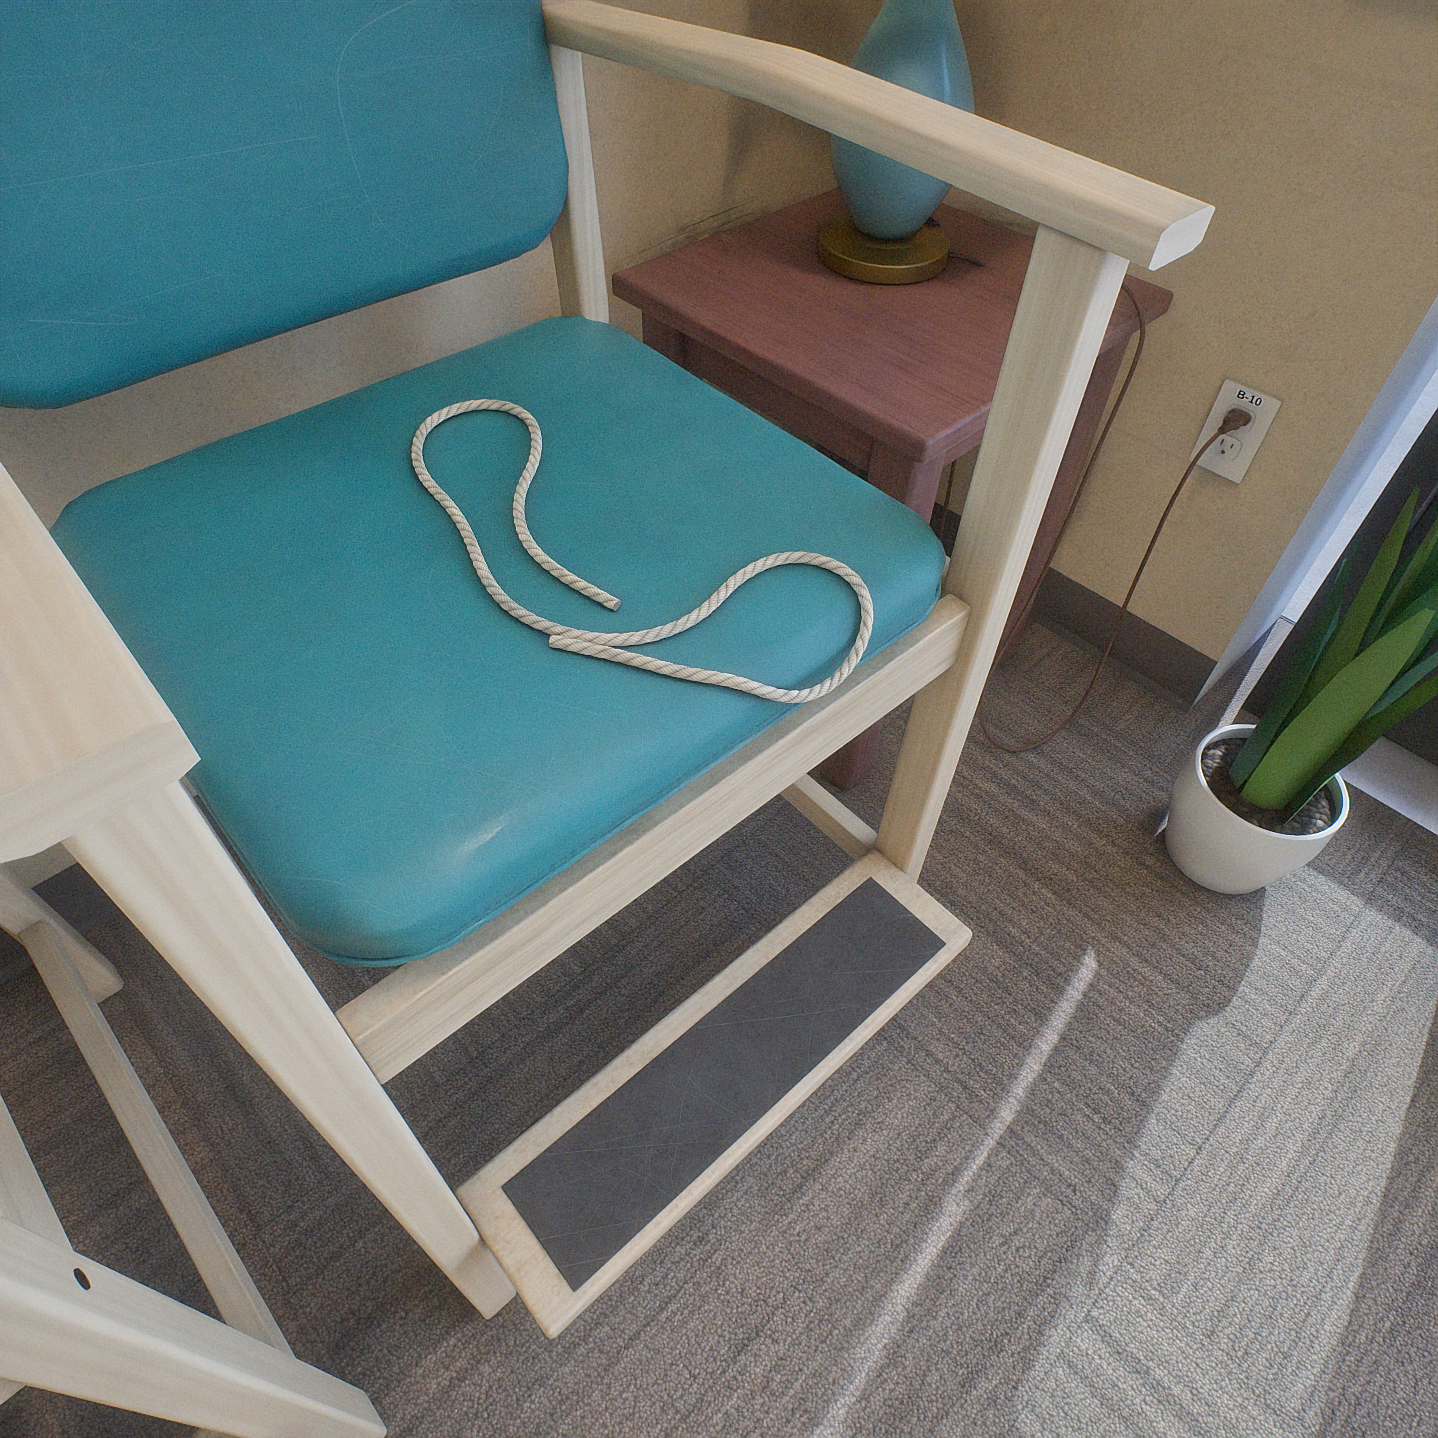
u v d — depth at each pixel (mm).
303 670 562
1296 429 1127
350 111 677
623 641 575
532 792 514
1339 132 955
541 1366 885
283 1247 944
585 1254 745
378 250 737
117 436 880
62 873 1100
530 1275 736
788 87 602
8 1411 854
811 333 992
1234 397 1155
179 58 602
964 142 539
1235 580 1281
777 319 1010
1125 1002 1132
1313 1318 924
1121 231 492
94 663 265
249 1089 1044
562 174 800
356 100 676
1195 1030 1111
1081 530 1418
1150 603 1396
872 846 1030
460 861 489
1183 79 1029
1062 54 1103
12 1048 1067
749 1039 860
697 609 593
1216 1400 879
